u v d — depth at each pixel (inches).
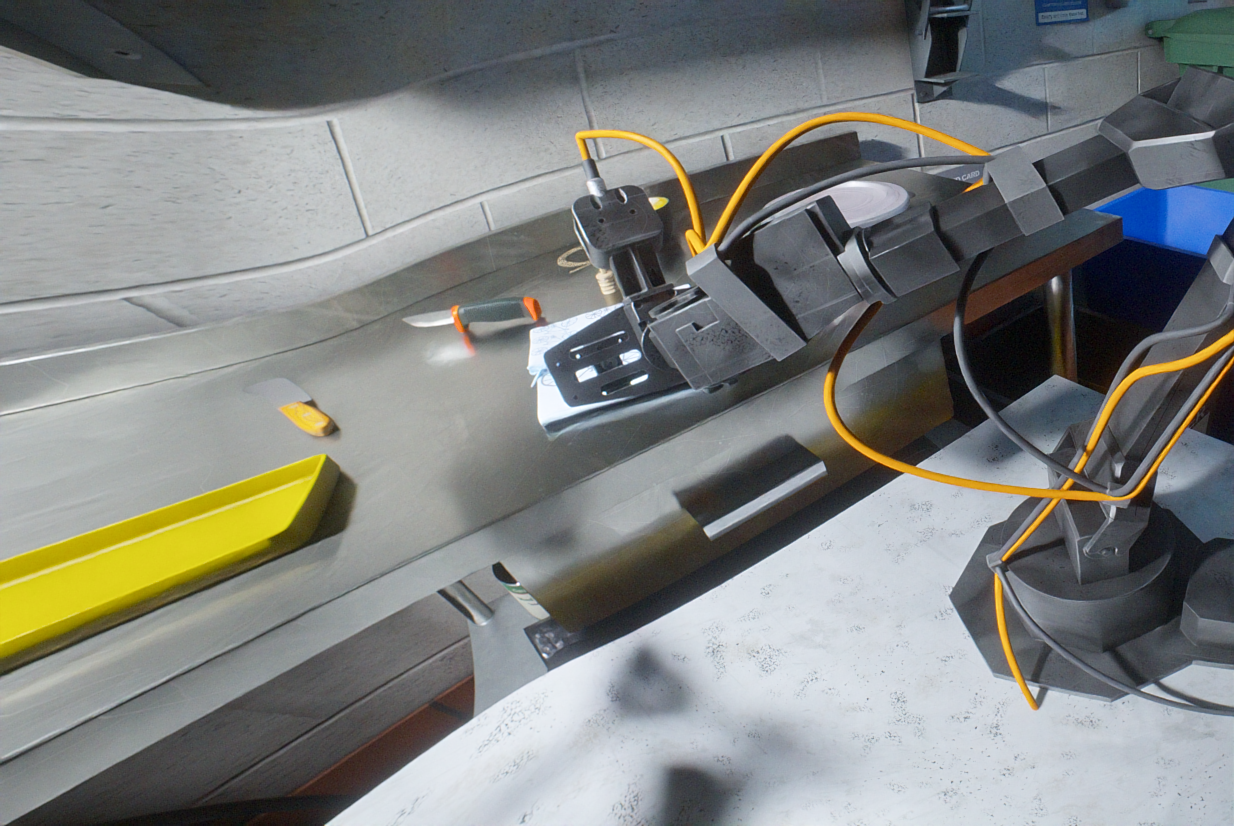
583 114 33.35
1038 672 15.96
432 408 17.62
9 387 16.92
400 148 24.53
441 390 18.84
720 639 16.46
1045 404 28.74
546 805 10.15
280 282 20.10
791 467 22.35
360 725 25.48
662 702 13.35
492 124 29.11
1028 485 23.91
